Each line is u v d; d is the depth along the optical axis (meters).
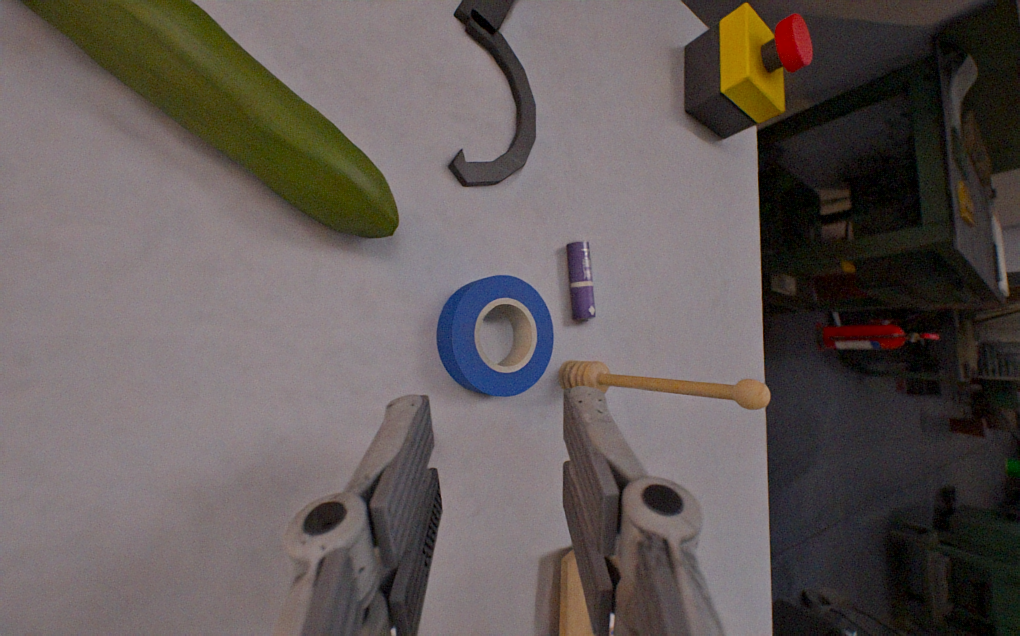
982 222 1.191
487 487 0.197
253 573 0.140
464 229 0.201
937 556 2.960
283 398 0.149
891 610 2.853
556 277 0.235
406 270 0.182
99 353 0.122
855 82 1.127
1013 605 2.506
